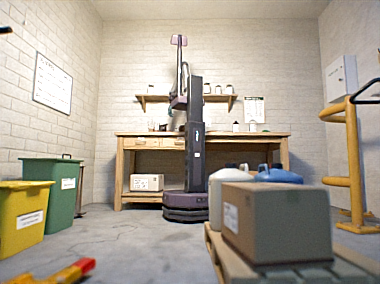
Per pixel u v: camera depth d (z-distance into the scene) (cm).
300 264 79.3
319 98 322.0
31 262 112.0
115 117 328.4
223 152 317.6
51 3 222.4
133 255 123.2
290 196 81.7
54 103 227.2
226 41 336.9
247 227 83.6
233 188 99.1
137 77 334.5
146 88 332.0
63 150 244.9
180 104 222.1
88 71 301.2
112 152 322.4
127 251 129.1
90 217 218.2
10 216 117.2
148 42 340.7
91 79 310.2
